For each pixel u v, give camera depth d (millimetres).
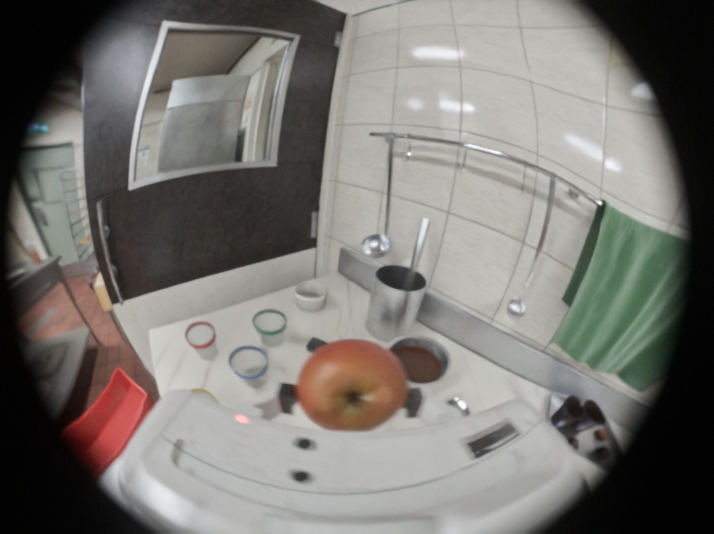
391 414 98
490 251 426
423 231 493
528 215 340
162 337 357
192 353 359
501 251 406
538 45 122
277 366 399
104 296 405
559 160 238
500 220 395
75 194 776
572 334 218
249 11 246
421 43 363
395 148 549
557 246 291
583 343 182
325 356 113
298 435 66
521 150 311
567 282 272
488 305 446
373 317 504
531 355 334
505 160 350
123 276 348
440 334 536
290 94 560
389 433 71
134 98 186
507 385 338
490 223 415
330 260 849
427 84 419
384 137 532
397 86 482
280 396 105
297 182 725
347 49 546
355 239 731
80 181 781
